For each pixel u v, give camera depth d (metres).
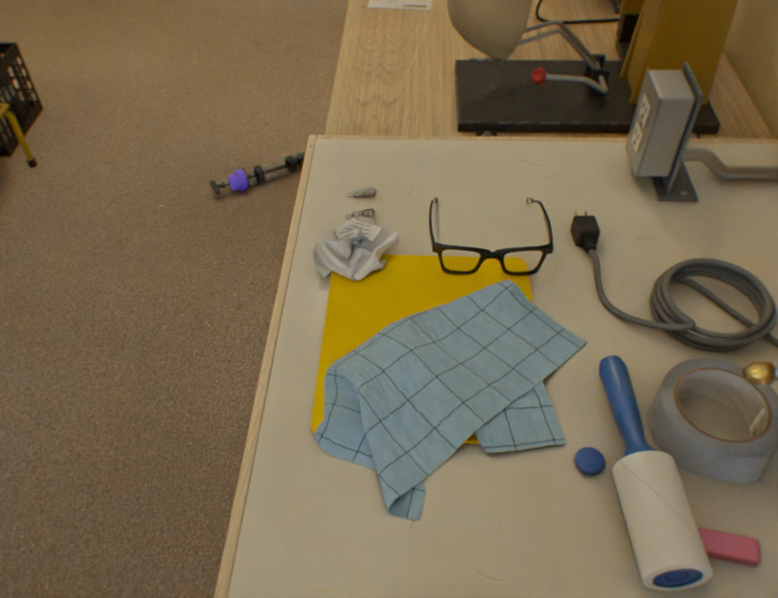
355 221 0.869
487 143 1.037
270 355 0.774
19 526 1.613
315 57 3.071
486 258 0.820
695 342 0.761
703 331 0.747
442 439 0.686
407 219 0.924
